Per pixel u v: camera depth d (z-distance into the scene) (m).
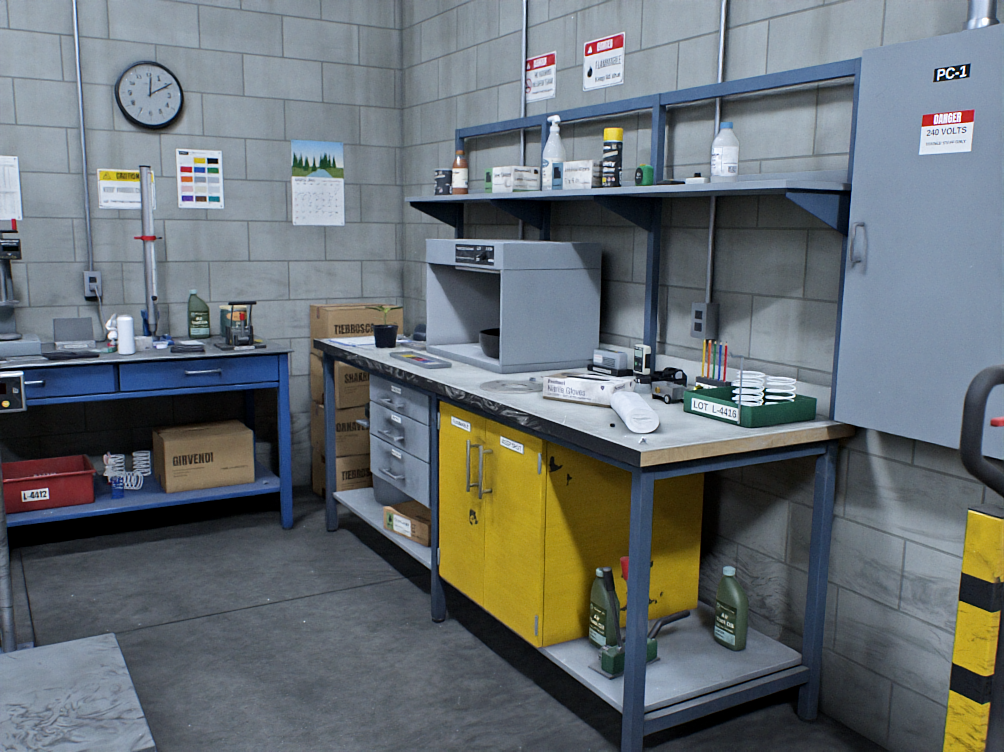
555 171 3.306
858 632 2.625
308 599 3.537
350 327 4.605
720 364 2.828
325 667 2.998
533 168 3.548
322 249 4.920
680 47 3.081
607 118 3.453
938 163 2.130
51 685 2.672
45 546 4.067
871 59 2.264
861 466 2.574
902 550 2.479
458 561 3.146
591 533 2.765
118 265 4.429
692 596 3.018
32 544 4.089
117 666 2.791
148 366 3.910
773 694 2.866
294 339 4.920
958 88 2.075
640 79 3.272
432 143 4.732
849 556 2.633
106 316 4.438
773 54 2.737
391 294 5.158
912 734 2.494
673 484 2.899
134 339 4.032
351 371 4.654
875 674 2.585
